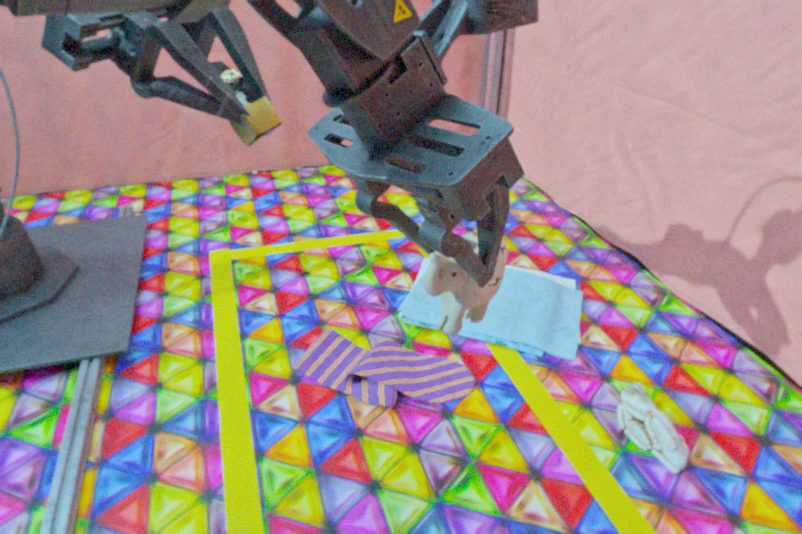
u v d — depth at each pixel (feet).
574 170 3.360
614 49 2.896
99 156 3.625
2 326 2.249
